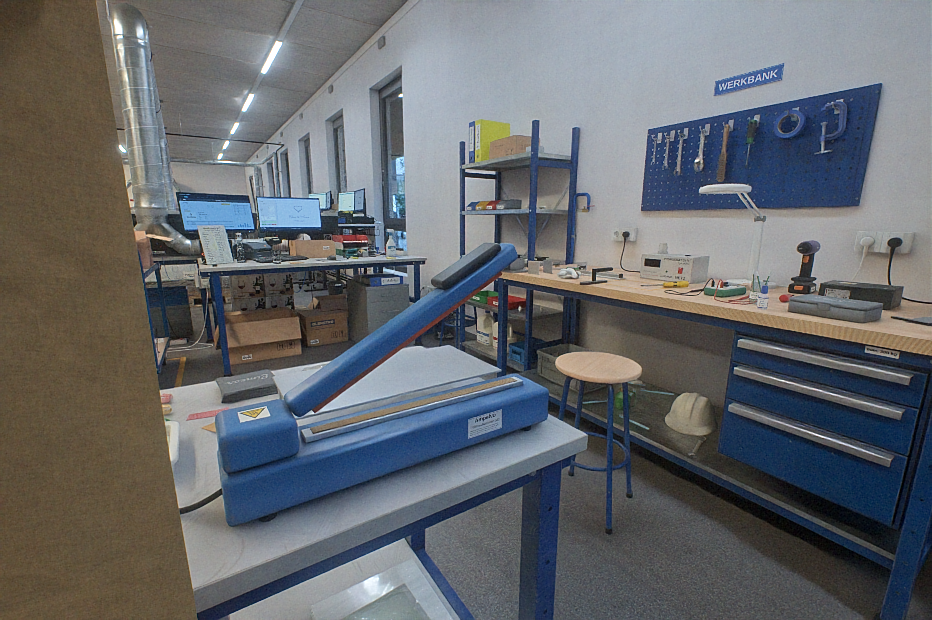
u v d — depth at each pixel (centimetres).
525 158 300.6
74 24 16.8
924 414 112.5
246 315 383.3
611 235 268.2
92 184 18.2
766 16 190.9
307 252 378.9
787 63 186.4
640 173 251.9
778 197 193.2
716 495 184.4
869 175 168.3
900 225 162.6
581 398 184.5
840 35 170.8
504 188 359.7
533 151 267.7
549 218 318.3
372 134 592.2
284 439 45.9
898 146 160.7
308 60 631.5
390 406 60.4
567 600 132.9
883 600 133.3
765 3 190.7
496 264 60.5
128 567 21.9
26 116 16.6
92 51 17.2
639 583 139.3
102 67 17.4
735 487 163.4
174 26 522.7
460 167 338.9
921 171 156.4
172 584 23.3
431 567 110.6
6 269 17.5
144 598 22.7
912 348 110.1
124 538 21.4
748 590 136.8
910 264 161.5
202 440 63.8
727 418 153.9
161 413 21.1
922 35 152.4
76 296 18.9
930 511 112.3
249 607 96.8
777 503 150.7
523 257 331.3
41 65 16.4
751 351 144.6
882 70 162.0
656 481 194.3
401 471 56.0
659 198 241.6
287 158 1120.1
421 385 65.8
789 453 138.5
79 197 18.1
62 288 18.6
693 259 200.4
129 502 21.1
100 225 18.7
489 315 359.1
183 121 1019.2
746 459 150.0
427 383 66.6
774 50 189.9
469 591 136.1
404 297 395.9
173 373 330.0
